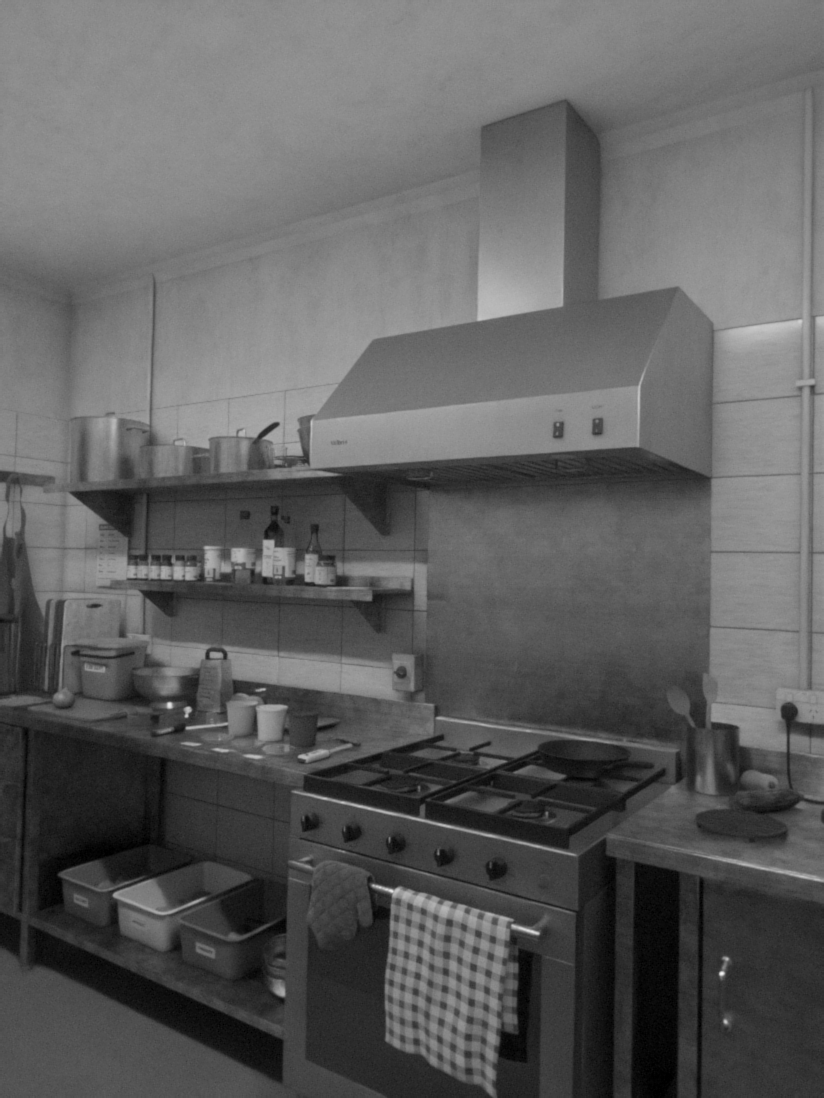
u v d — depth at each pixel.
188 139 2.434
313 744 2.449
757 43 1.942
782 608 2.089
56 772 2.994
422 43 1.968
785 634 2.083
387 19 1.885
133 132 2.402
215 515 3.262
